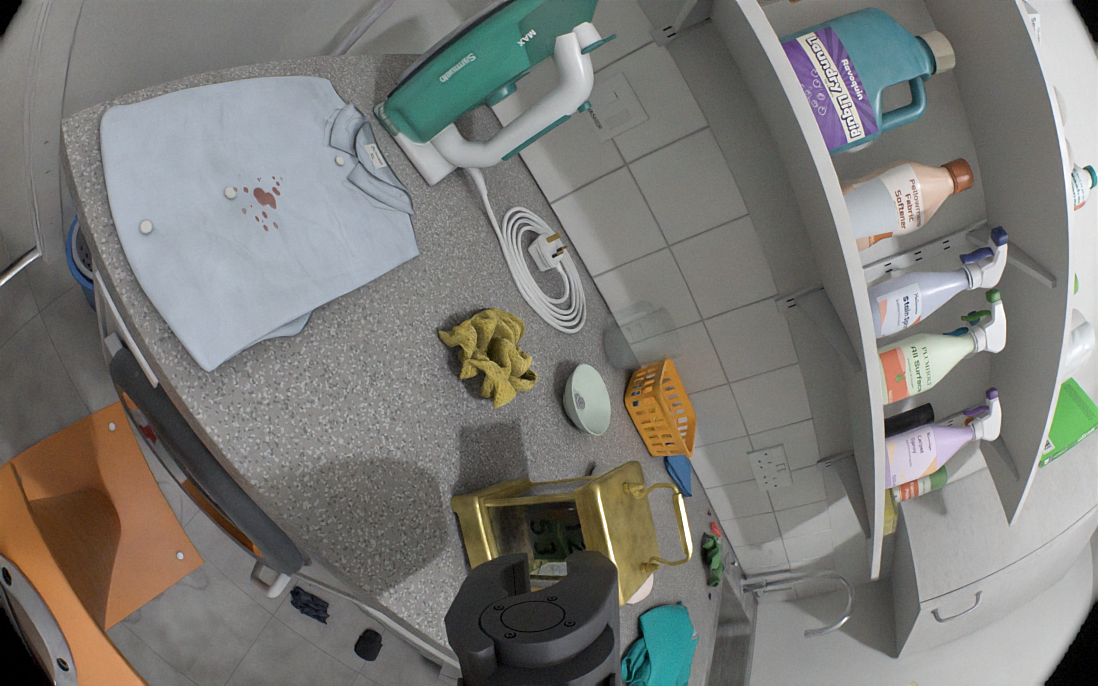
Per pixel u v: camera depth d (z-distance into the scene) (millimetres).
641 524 311
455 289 452
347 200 343
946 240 478
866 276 570
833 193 332
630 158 626
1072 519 277
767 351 713
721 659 996
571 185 681
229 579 714
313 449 265
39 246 442
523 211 631
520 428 468
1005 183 328
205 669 524
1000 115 273
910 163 378
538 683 110
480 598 159
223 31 498
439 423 375
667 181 626
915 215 394
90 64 265
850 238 346
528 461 460
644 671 462
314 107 332
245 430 227
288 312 263
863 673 707
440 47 356
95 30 221
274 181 285
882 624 807
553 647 122
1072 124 221
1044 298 292
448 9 577
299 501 241
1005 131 277
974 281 329
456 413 396
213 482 355
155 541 585
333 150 348
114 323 379
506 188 611
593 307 728
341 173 349
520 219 606
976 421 438
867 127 371
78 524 198
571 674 115
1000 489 473
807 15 418
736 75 509
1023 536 401
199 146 226
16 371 366
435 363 395
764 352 716
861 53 330
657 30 502
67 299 541
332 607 911
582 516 282
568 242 729
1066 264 219
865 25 313
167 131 197
